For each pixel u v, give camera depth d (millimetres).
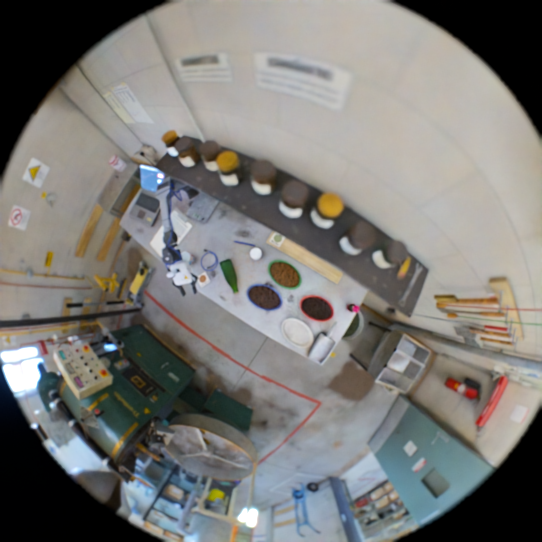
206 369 1814
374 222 505
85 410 373
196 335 1850
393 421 1549
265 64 172
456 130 112
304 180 521
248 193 517
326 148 345
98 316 1140
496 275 241
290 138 369
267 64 171
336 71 146
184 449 1049
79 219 1062
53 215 674
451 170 182
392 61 81
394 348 1244
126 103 346
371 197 412
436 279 516
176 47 113
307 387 1807
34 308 568
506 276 205
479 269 293
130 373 1045
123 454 369
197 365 1817
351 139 281
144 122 511
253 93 261
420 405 1506
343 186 443
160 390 1139
